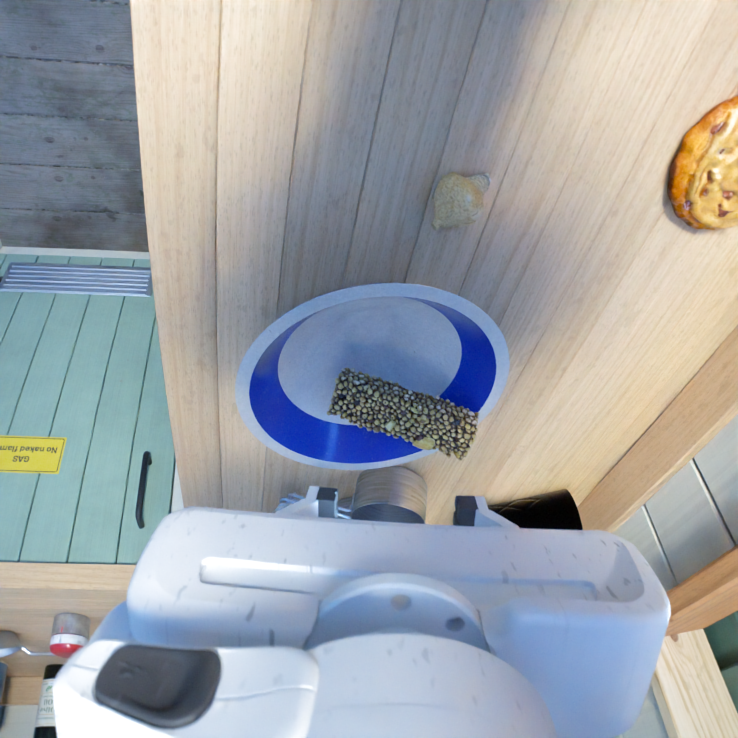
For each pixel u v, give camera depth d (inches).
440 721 3.91
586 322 18.22
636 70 11.70
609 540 8.46
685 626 23.06
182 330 16.05
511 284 16.47
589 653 6.21
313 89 11.31
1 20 36.12
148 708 4.27
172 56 10.29
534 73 11.58
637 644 6.19
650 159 13.60
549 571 7.68
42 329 42.31
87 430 37.49
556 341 18.76
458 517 10.26
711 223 14.69
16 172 45.23
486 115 12.26
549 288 16.79
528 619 6.13
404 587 6.40
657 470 23.52
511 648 6.21
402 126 12.24
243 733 3.97
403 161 12.94
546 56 11.30
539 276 16.36
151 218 13.08
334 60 10.89
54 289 44.99
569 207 14.54
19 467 34.42
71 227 50.55
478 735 3.87
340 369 17.07
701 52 11.46
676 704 22.11
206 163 12.23
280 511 9.60
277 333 12.87
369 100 11.67
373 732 3.80
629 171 13.88
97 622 34.57
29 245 51.13
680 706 22.08
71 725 4.36
